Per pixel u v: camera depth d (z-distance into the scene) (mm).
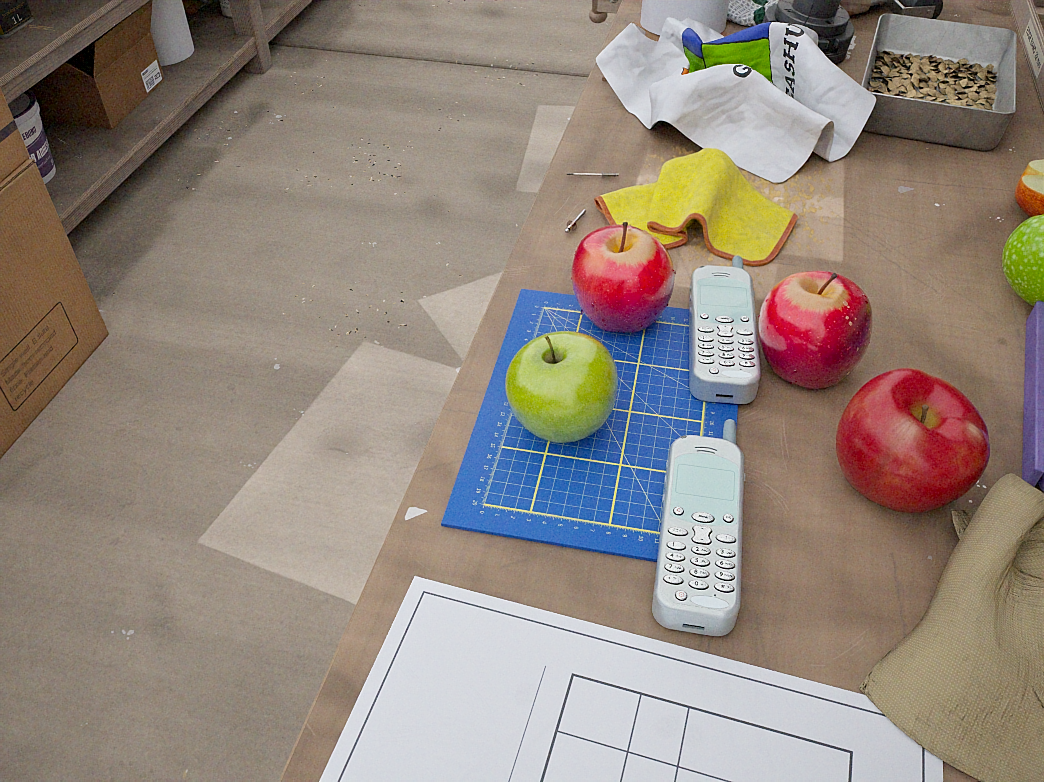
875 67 1008
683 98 857
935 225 798
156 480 1778
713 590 505
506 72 3017
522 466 602
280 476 1781
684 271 756
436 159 2627
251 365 2011
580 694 489
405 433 1859
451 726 478
